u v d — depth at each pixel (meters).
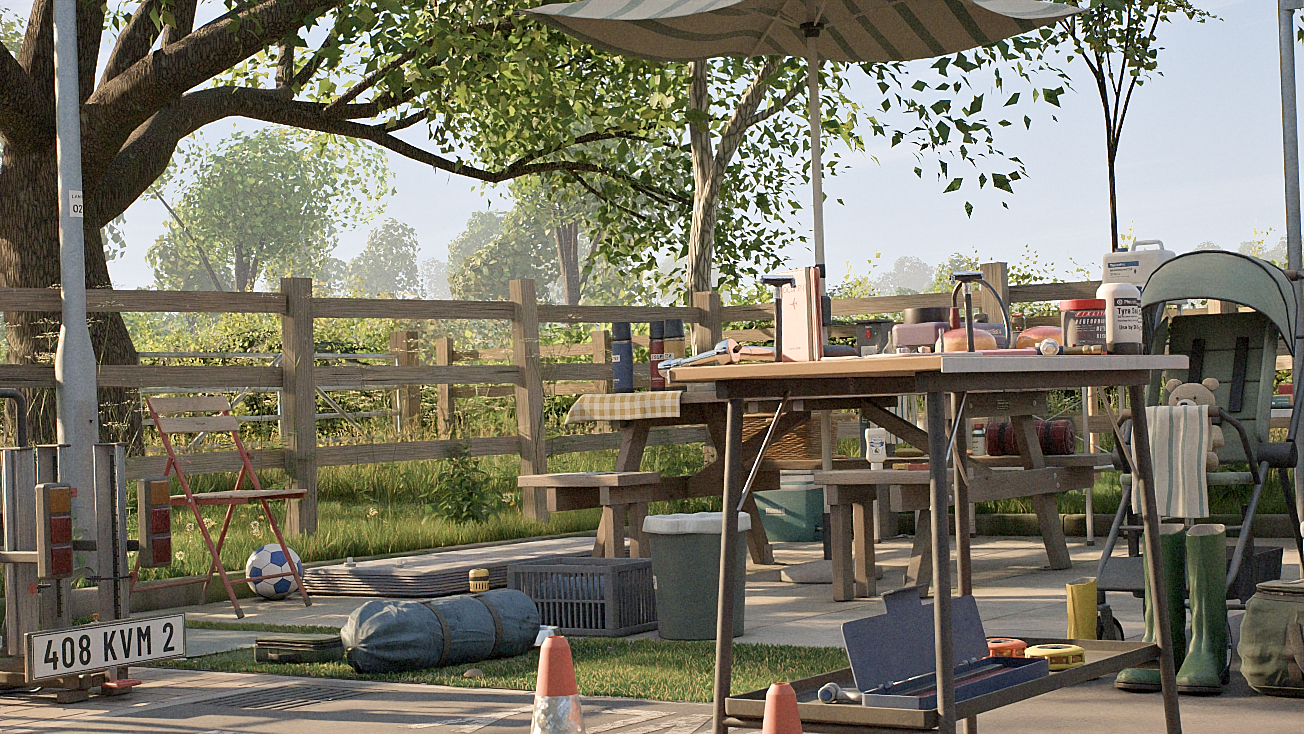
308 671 5.769
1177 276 5.574
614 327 8.459
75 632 5.335
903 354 3.022
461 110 17.307
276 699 5.333
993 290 3.561
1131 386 3.633
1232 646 5.711
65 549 5.297
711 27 8.655
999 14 8.537
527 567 6.607
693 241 14.513
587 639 6.343
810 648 5.845
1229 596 5.315
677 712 4.847
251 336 27.595
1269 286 5.525
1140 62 12.908
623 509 8.302
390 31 9.900
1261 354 5.638
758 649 5.886
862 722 3.038
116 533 5.666
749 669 5.480
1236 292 5.469
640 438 8.414
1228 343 5.702
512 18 10.777
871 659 3.141
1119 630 5.338
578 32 8.314
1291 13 6.961
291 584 8.179
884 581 8.104
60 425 8.039
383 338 27.428
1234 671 5.212
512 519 10.434
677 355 8.322
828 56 9.131
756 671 5.433
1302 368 5.588
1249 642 4.772
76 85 8.099
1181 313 9.763
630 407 8.304
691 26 8.553
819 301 3.216
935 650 3.317
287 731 4.764
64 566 5.292
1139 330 3.668
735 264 17.343
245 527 10.786
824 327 8.271
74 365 8.024
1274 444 5.439
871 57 8.991
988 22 8.581
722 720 3.186
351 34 9.693
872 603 7.266
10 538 5.348
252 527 11.141
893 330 3.659
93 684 5.414
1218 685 4.833
